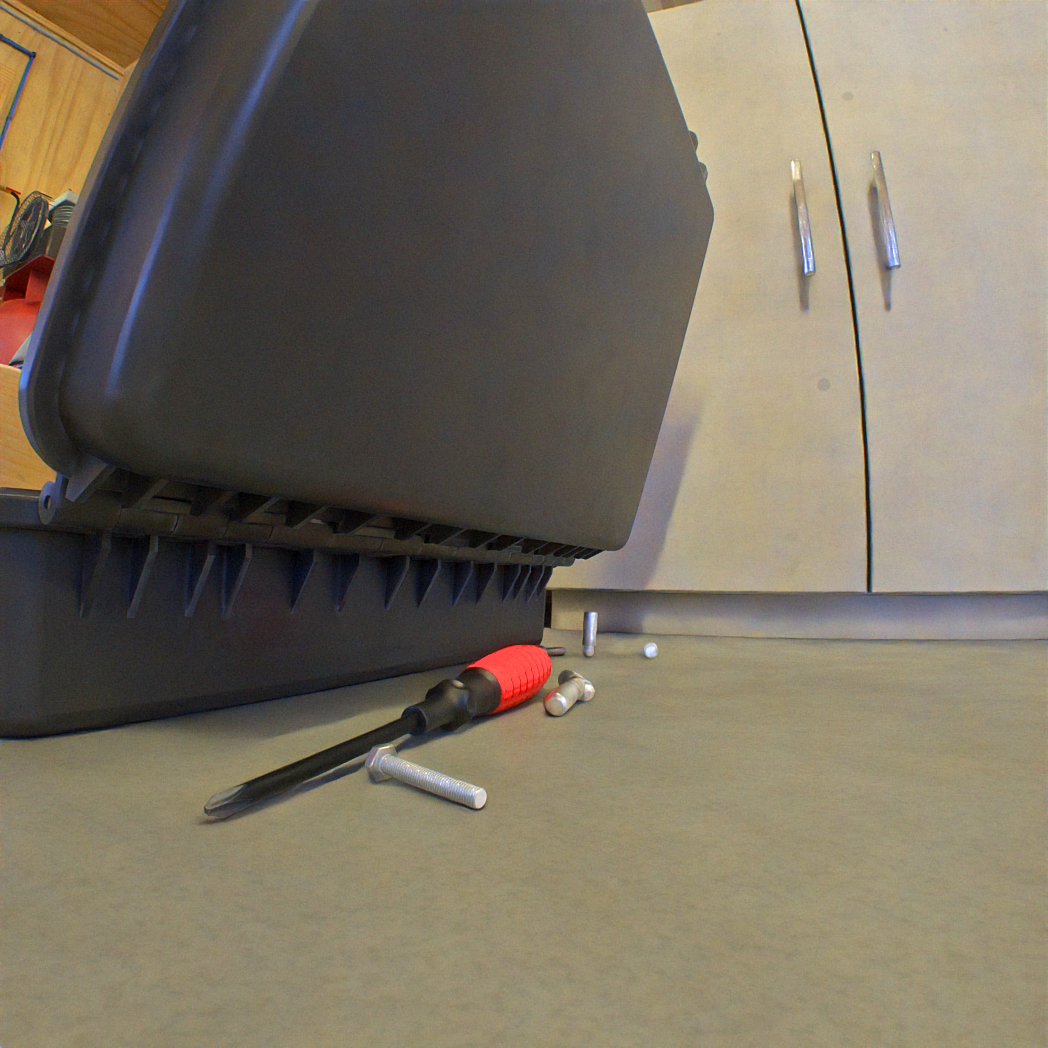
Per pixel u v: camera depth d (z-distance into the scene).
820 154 0.676
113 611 0.213
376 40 0.173
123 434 0.150
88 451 0.165
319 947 0.094
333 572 0.329
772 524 0.670
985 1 0.585
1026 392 0.562
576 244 0.331
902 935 0.092
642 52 0.337
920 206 0.621
